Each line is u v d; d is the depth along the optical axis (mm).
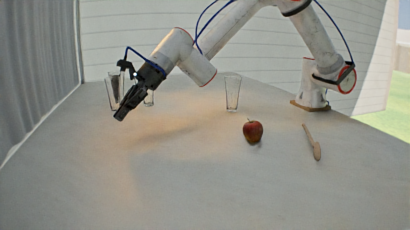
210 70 678
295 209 383
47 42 917
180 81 1544
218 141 664
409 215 316
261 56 2428
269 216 371
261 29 2323
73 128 741
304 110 948
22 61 667
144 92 555
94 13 1768
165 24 2010
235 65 2368
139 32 1959
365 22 2783
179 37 624
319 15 2492
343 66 748
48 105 911
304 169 511
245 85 1427
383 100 3509
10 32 558
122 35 1919
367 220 330
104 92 1265
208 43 750
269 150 608
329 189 430
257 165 536
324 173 489
